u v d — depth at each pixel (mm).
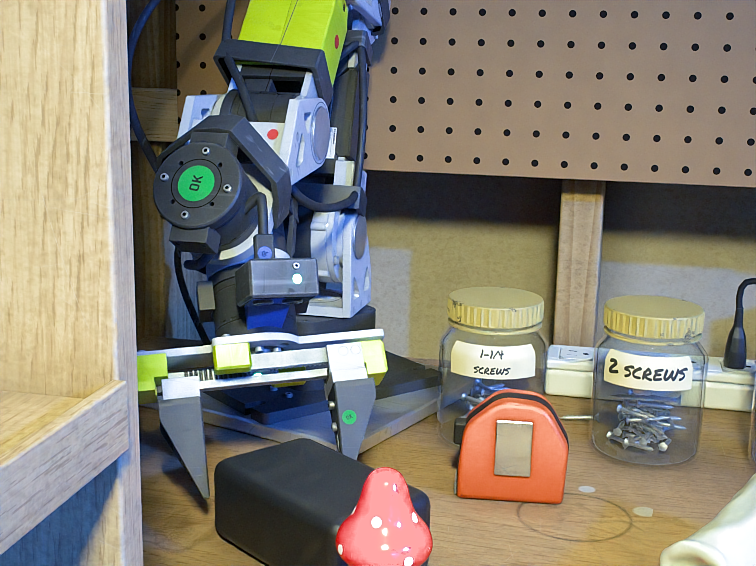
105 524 427
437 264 1162
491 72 969
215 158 680
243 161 775
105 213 399
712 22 921
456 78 977
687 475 796
